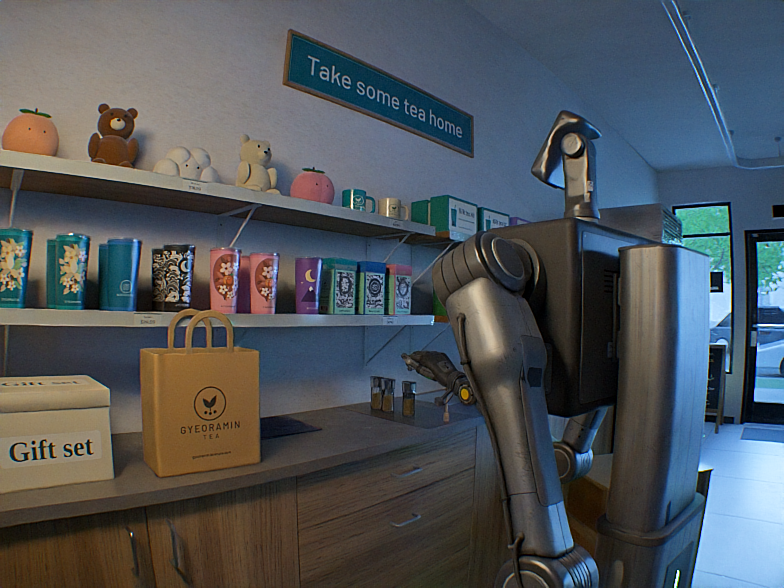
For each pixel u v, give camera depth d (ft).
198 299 4.474
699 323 2.226
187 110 4.344
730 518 7.690
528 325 2.037
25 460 2.320
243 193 3.903
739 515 7.749
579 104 11.485
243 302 4.497
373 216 4.992
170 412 3.004
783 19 6.777
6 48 3.034
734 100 10.285
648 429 2.053
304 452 3.799
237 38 4.703
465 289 2.077
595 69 9.973
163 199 3.876
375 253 6.203
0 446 2.212
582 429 3.380
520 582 1.617
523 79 9.281
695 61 7.319
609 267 2.358
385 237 6.079
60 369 3.486
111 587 2.460
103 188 3.391
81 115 3.577
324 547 3.761
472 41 7.963
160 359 2.970
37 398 2.414
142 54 3.950
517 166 8.924
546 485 1.771
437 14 7.251
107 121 3.284
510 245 2.224
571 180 2.766
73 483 2.544
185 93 4.316
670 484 2.041
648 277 2.103
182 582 2.830
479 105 8.035
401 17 6.614
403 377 6.561
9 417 2.270
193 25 4.314
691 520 2.164
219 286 3.905
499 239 2.173
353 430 4.591
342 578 3.888
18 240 2.683
